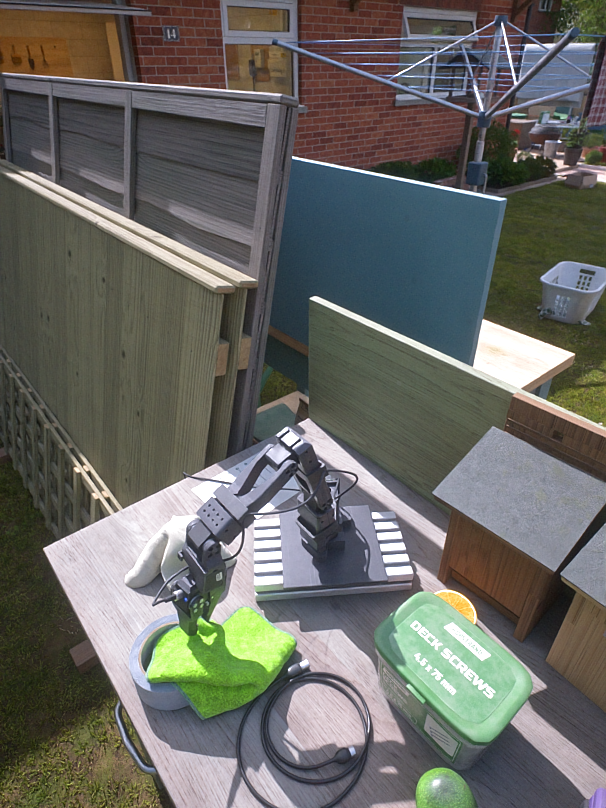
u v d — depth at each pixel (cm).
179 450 116.9
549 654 71.6
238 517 62.0
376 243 116.6
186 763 62.1
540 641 75.1
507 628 76.8
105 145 146.0
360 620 77.9
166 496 99.8
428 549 89.1
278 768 61.3
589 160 903.8
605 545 61.1
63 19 796.9
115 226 130.9
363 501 98.8
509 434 74.9
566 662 69.6
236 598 81.0
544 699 68.3
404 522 94.3
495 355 147.0
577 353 326.5
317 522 74.9
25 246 184.8
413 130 723.7
